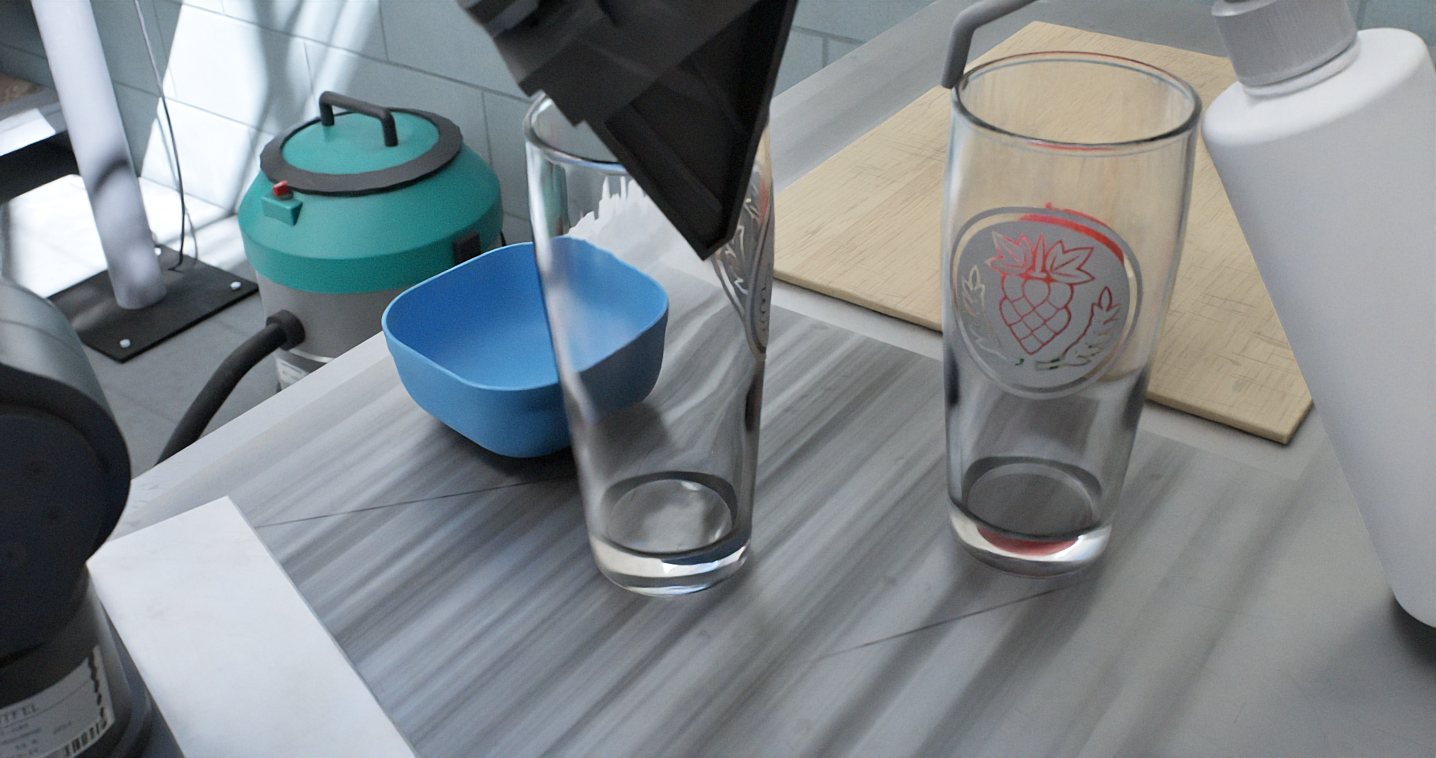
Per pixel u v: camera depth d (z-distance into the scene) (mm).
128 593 494
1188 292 657
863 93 872
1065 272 433
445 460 578
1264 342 620
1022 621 492
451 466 575
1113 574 511
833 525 538
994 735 451
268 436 596
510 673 480
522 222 2287
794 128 833
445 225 1878
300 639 473
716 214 416
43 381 346
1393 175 399
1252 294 653
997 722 455
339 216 1839
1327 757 440
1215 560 515
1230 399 586
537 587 513
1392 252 407
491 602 508
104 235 2398
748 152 396
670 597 508
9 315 367
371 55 2321
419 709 467
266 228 1873
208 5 2521
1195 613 493
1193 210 722
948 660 478
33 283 2574
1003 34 945
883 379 616
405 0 2214
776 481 560
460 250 1888
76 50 2230
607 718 462
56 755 394
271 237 1865
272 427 601
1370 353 423
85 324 2431
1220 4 418
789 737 453
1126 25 951
